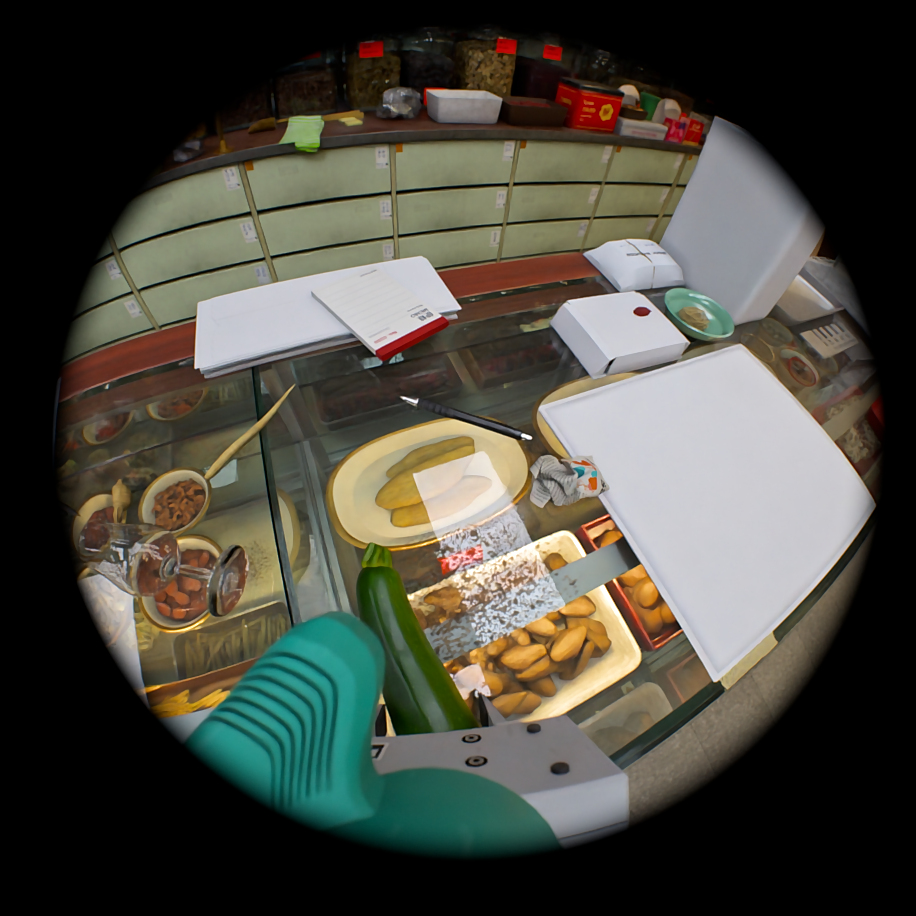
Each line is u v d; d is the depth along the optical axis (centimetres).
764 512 33.8
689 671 108.3
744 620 27.6
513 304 53.9
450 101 110.0
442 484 51.9
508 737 13.7
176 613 38.8
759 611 28.1
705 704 102.5
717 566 30.2
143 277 107.1
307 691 7.1
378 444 55.6
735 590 29.1
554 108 122.1
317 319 41.1
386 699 20.8
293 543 67.3
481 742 13.4
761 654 111.8
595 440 36.7
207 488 47.6
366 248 136.9
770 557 31.1
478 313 52.5
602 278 56.9
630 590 47.0
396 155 113.9
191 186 93.9
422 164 119.7
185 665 51.0
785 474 36.7
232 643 51.7
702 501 33.8
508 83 129.3
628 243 56.6
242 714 6.9
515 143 125.3
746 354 48.1
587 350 42.4
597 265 56.6
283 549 66.4
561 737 13.1
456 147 119.1
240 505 68.8
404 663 21.3
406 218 133.7
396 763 12.0
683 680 106.6
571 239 173.0
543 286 53.3
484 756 12.2
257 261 124.5
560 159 136.7
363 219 127.3
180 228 105.1
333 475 51.5
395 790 7.4
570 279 54.4
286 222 116.6
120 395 37.8
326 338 40.1
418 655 21.8
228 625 55.7
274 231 117.2
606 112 127.9
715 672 25.3
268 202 109.0
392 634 22.3
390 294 43.6
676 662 109.7
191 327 41.3
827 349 53.2
